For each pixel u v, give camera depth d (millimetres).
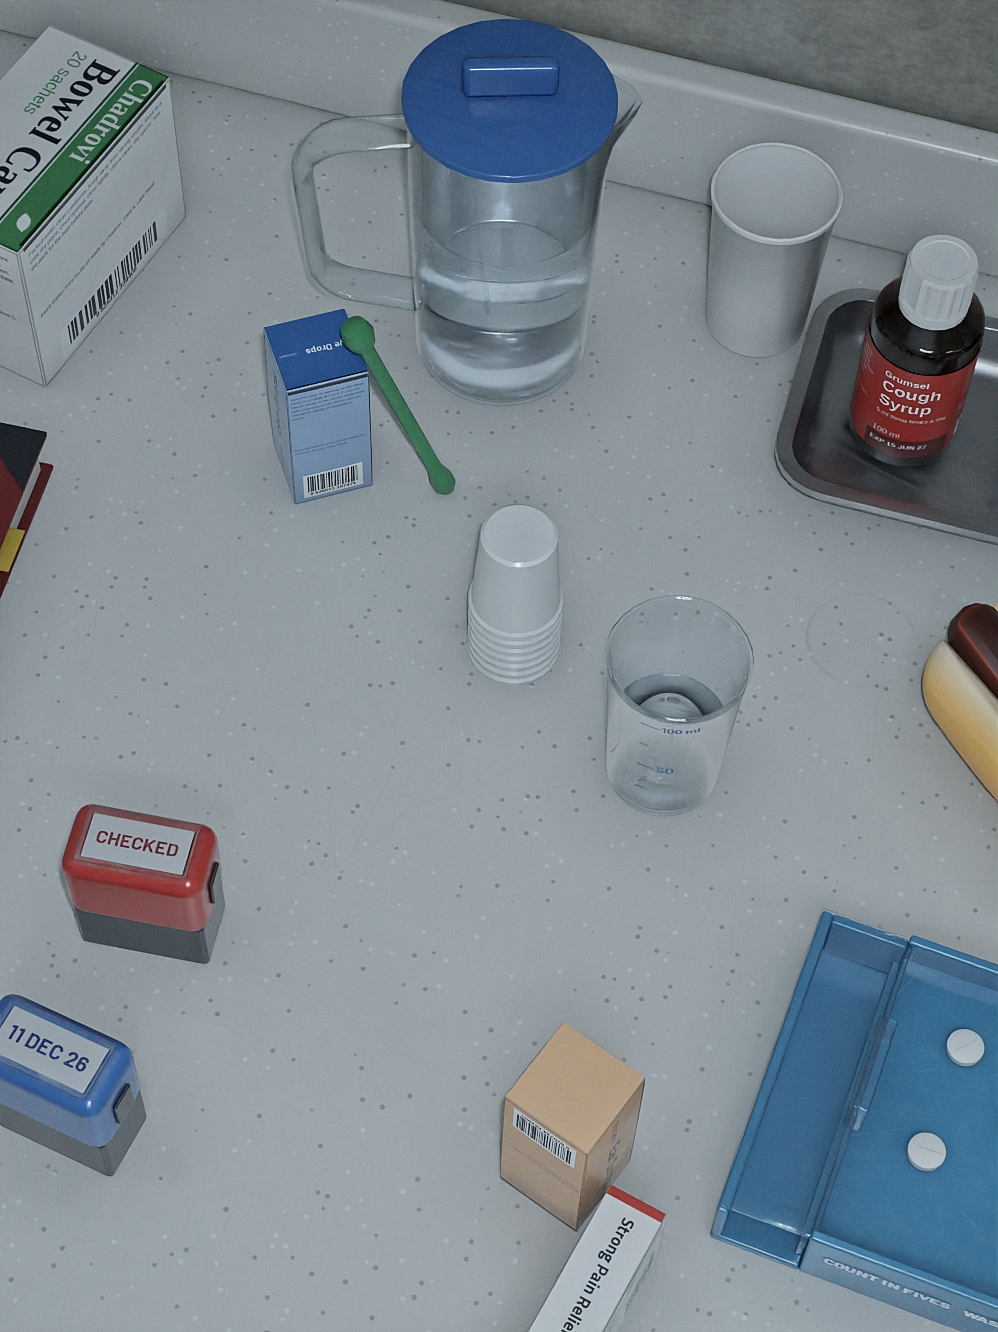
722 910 938
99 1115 830
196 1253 864
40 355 1039
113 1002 912
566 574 1014
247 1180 878
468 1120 892
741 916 937
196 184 1118
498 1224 872
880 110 1056
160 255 1096
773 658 996
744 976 924
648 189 1119
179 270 1092
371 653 992
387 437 1048
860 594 1013
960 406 1018
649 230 1111
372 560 1016
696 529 1027
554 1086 819
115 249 1058
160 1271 861
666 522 1029
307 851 946
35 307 1017
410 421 994
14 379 1059
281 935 928
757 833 955
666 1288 862
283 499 1030
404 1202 876
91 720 973
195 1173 879
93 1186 876
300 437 991
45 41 1044
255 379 1062
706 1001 918
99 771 962
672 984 921
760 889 943
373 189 1119
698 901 939
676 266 1100
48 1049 835
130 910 889
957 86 1044
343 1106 894
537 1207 876
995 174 1049
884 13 1024
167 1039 905
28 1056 834
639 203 1119
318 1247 867
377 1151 885
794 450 1030
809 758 973
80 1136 846
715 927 934
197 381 1061
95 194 1021
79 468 1036
